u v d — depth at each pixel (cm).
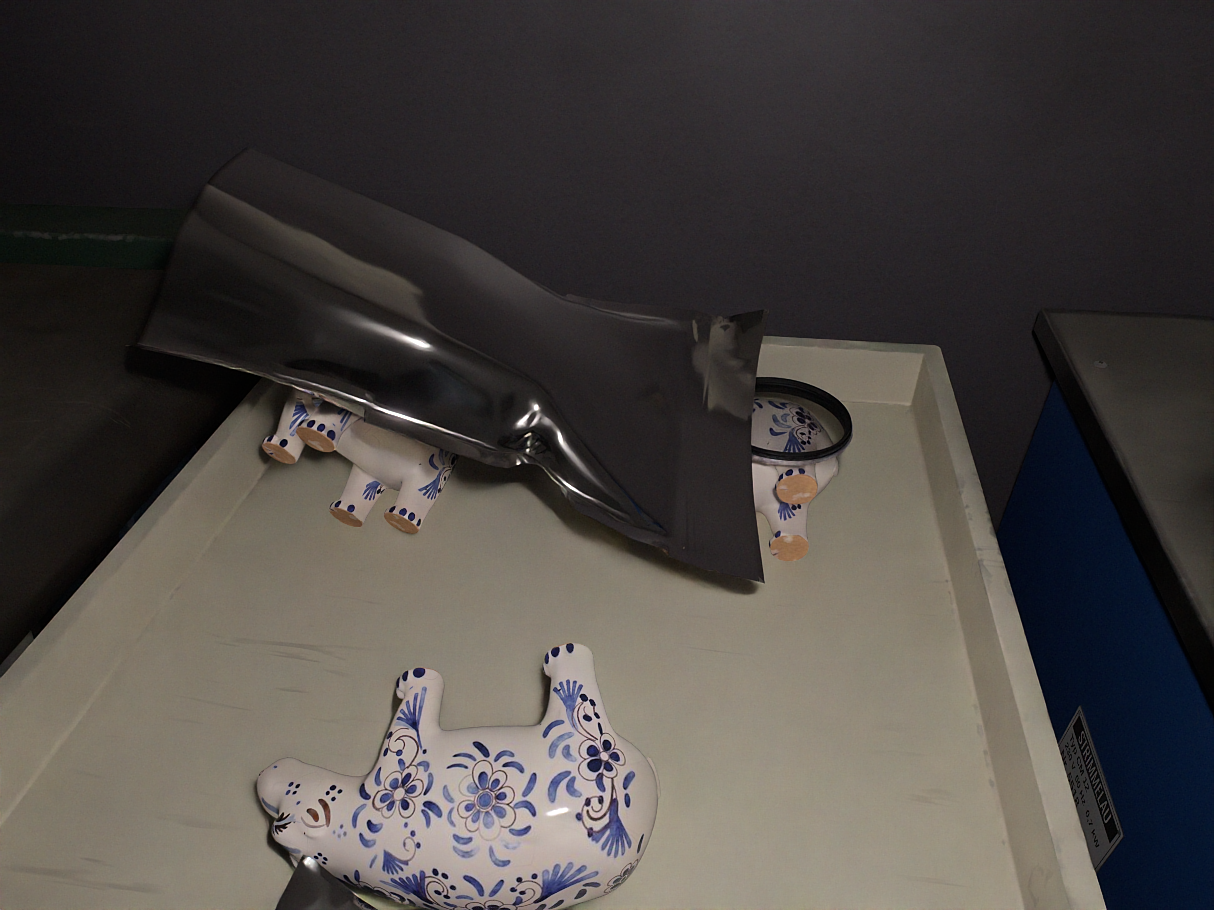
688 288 73.2
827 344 56.8
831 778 36.5
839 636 42.6
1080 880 28.7
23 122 73.3
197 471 48.0
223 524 50.6
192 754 38.4
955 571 44.5
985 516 43.0
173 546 46.2
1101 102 58.9
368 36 64.0
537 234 72.2
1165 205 62.5
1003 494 81.8
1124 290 67.1
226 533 50.0
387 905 32.9
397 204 72.6
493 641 43.0
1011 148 61.7
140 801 36.6
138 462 46.2
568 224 71.2
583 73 63.2
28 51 69.2
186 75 68.3
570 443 36.2
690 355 45.8
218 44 66.3
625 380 41.2
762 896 32.7
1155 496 46.0
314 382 34.0
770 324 74.1
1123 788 49.0
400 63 64.9
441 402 35.1
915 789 36.0
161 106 70.3
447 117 67.0
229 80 68.0
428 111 67.0
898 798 35.7
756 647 42.2
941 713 38.9
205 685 41.4
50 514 41.1
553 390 36.7
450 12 62.0
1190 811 42.2
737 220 68.6
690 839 34.6
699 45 60.7
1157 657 46.4
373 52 64.7
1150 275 66.0
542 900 29.4
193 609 45.4
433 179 70.6
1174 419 51.4
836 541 47.9
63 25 67.3
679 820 35.2
